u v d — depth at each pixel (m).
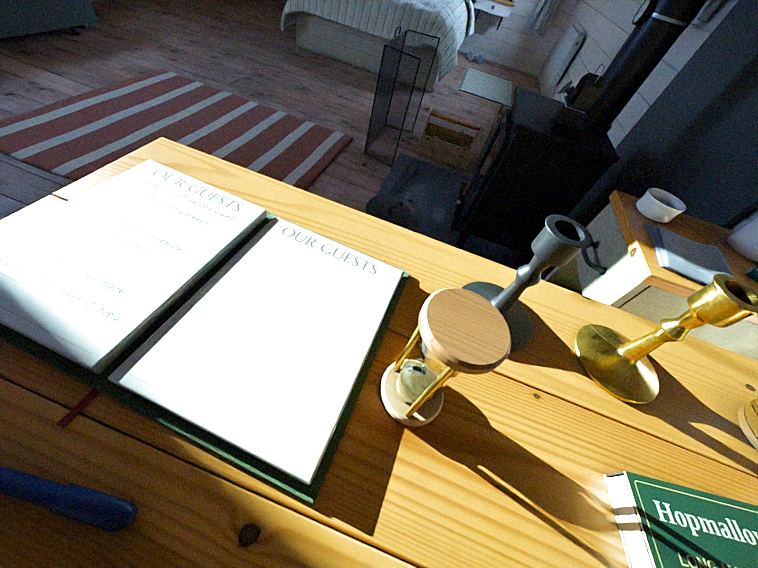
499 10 3.573
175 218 0.307
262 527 0.184
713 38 1.185
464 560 0.192
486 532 0.204
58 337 0.216
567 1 3.558
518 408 0.263
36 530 0.166
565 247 0.228
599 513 0.224
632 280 0.631
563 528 0.213
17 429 0.191
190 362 0.226
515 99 1.241
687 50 1.353
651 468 0.252
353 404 0.236
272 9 3.716
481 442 0.240
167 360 0.224
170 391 0.212
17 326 0.216
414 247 0.368
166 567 0.166
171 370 0.220
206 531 0.178
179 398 0.210
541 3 3.550
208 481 0.193
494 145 1.490
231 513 0.185
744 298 0.232
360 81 2.761
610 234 0.756
